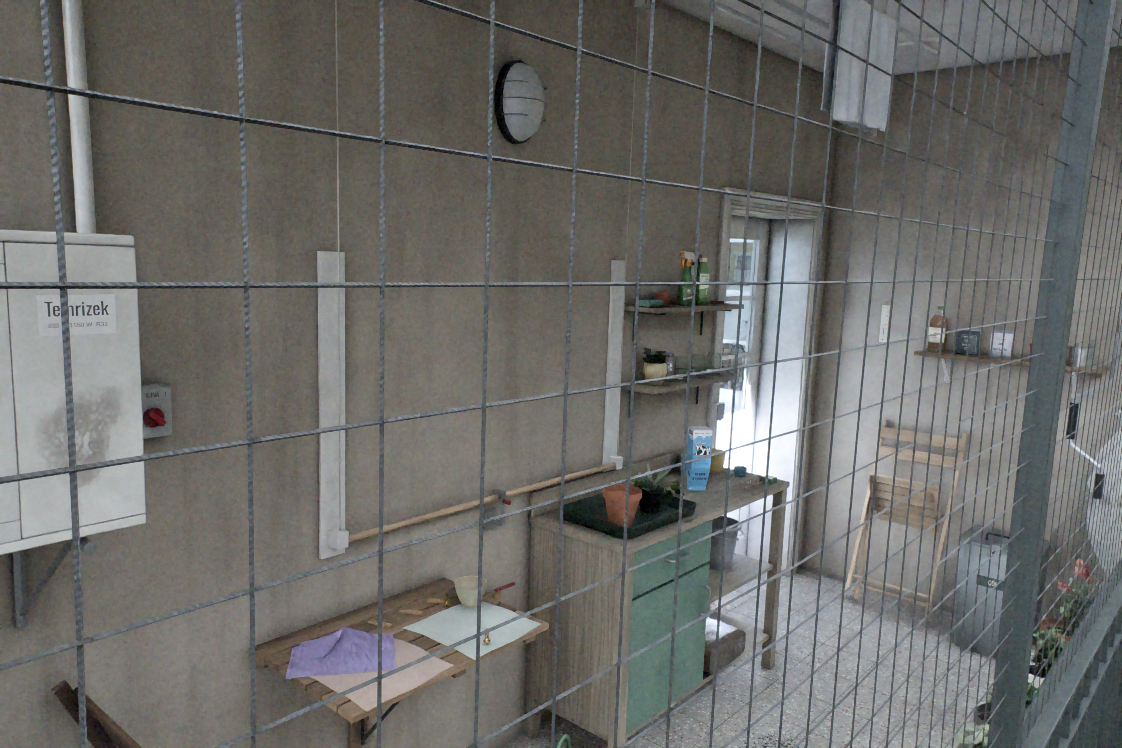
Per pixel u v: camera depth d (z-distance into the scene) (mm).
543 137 2819
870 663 3792
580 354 3114
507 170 2710
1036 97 3936
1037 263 3987
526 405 2920
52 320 1408
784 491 3585
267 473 2186
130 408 1519
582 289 3076
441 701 2782
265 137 2070
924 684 3628
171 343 1957
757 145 3925
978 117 4102
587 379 3165
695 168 3550
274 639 2260
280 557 2248
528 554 3028
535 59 2745
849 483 4688
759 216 4388
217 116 243
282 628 2281
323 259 2220
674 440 3693
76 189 1738
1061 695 1519
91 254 1440
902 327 4421
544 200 2861
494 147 2654
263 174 2077
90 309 1449
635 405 3430
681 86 3396
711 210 3689
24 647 1808
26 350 1385
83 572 1876
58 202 216
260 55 2036
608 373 3243
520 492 2870
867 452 4604
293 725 2349
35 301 1386
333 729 2457
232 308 2058
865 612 4338
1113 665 2177
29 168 1704
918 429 4413
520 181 2761
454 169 2540
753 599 4441
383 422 299
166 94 1883
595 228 3090
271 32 2051
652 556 2850
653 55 3227
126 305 1492
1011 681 1203
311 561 2324
